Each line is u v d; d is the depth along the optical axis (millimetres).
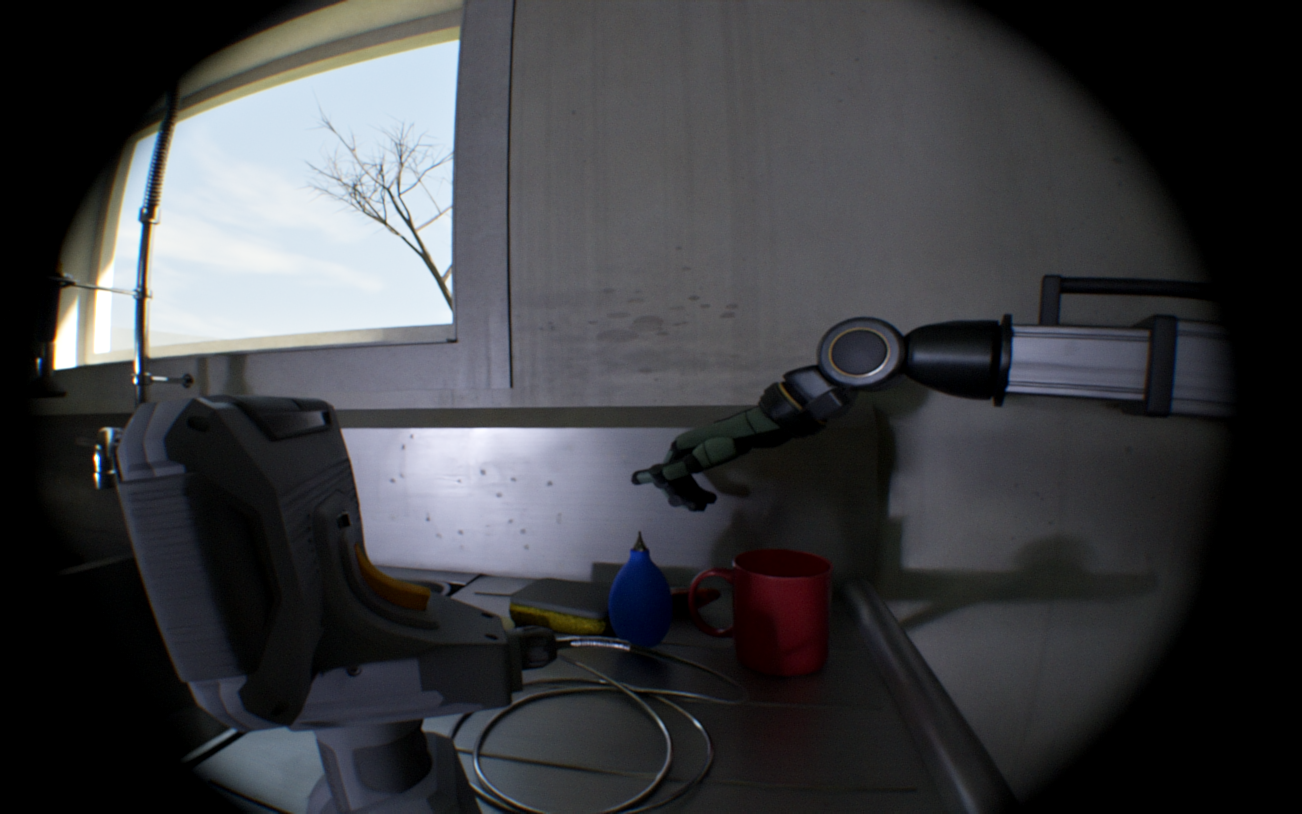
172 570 102
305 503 158
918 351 380
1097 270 551
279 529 132
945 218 581
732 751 307
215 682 108
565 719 346
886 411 607
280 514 134
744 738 320
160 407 108
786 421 446
